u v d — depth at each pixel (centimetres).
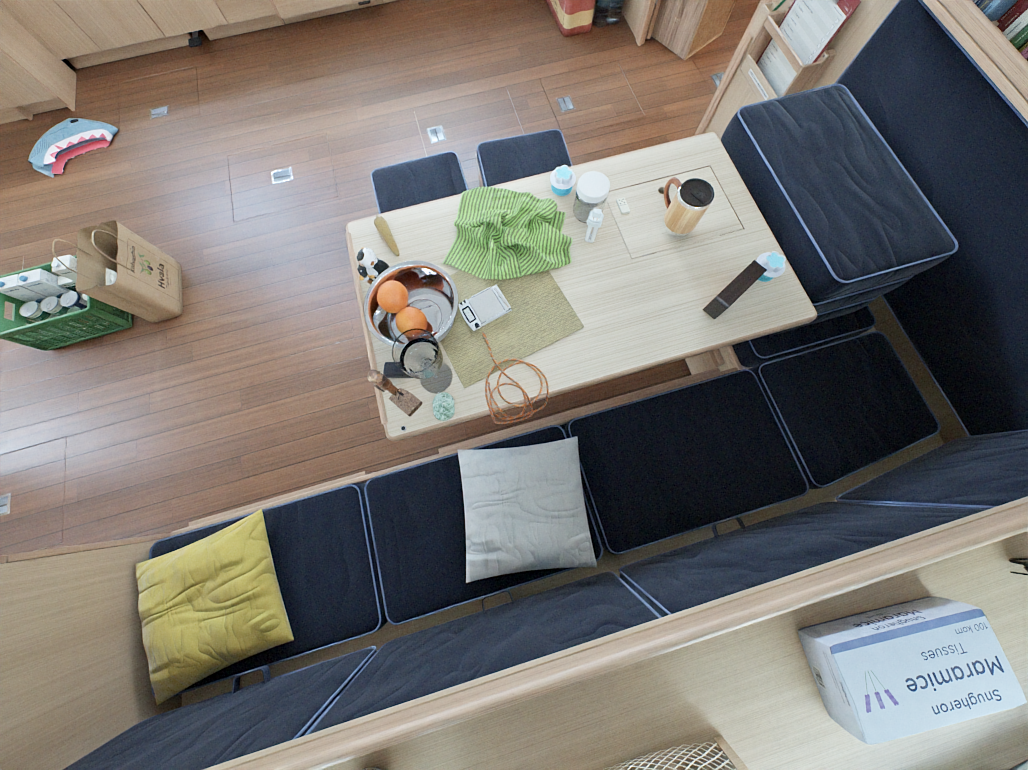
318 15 229.2
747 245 96.8
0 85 193.0
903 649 48.9
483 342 90.2
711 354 136.1
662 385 131.4
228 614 93.7
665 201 96.3
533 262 94.2
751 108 107.2
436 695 54.1
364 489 111.4
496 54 219.0
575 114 205.7
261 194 194.4
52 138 201.0
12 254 186.8
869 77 108.5
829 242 94.6
